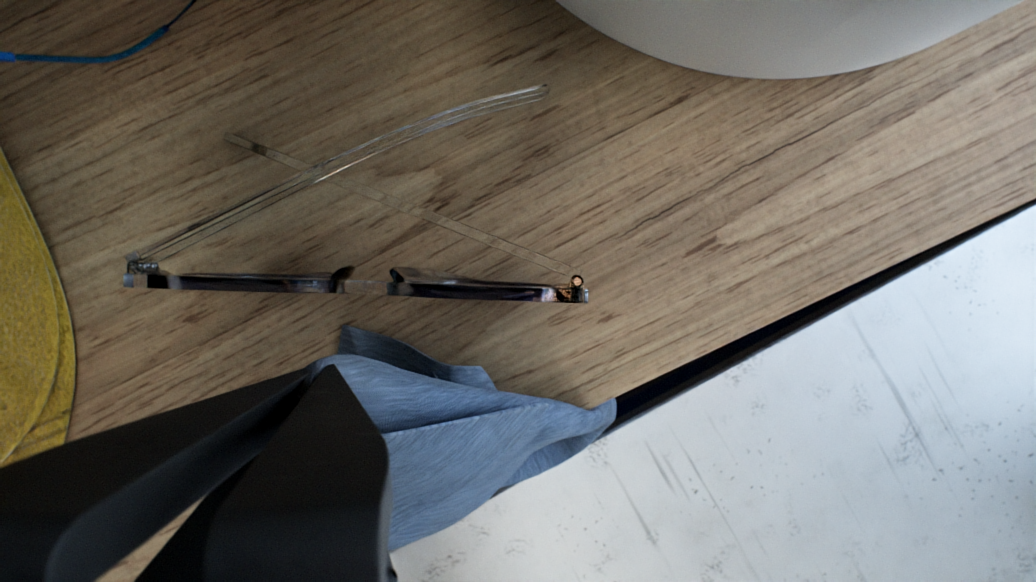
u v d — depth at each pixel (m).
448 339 0.237
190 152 0.236
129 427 0.098
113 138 0.237
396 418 0.162
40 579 0.067
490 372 0.237
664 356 0.235
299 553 0.069
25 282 0.236
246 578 0.068
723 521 0.339
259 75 0.233
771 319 0.233
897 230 0.229
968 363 0.330
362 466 0.083
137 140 0.236
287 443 0.093
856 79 0.226
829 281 0.231
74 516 0.071
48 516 0.071
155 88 0.235
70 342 0.240
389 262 0.236
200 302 0.239
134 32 0.234
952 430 0.332
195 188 0.237
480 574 0.345
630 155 0.231
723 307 0.233
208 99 0.234
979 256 0.326
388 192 0.234
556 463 0.319
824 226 0.230
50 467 0.083
